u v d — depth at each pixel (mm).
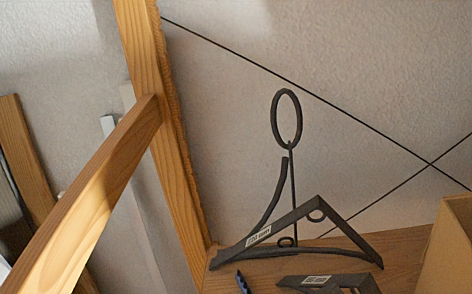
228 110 516
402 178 559
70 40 470
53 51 479
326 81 484
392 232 536
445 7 412
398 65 462
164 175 513
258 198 594
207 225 584
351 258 505
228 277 510
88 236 252
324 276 405
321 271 493
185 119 527
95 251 696
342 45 456
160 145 488
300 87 475
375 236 536
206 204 607
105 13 449
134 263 703
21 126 528
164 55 432
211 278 512
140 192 604
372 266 482
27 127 549
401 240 516
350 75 477
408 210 593
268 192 587
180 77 493
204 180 582
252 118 520
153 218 633
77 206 242
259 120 521
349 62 467
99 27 459
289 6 435
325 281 388
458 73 458
